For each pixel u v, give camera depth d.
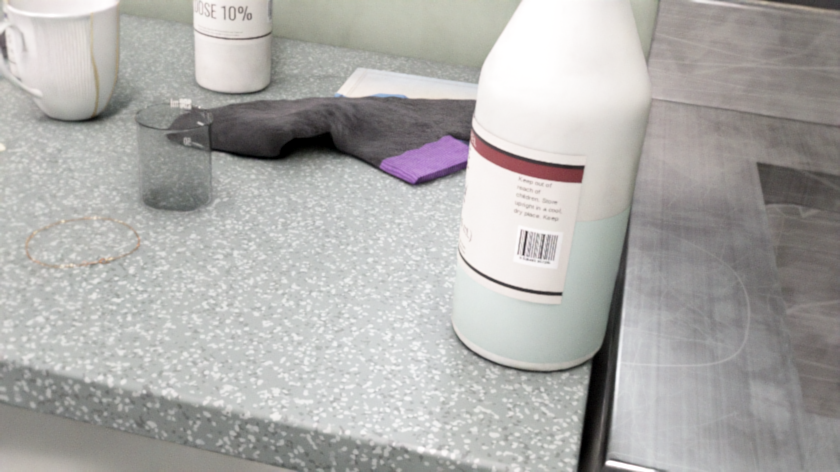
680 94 0.944
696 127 0.891
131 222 0.635
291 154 0.757
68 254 0.592
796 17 0.891
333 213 0.672
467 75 0.969
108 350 0.508
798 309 0.864
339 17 1.009
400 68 0.971
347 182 0.719
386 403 0.488
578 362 0.526
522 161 0.470
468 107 0.859
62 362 0.496
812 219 0.835
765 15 0.896
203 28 0.841
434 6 0.981
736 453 0.477
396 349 0.532
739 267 0.652
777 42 0.904
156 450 0.533
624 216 0.500
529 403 0.498
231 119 0.746
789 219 0.838
